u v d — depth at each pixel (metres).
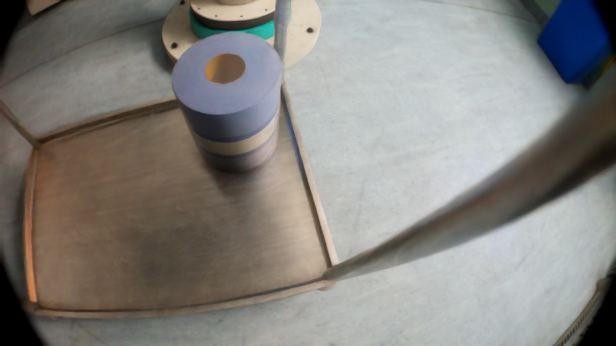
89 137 0.527
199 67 0.398
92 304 0.382
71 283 0.388
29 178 0.440
